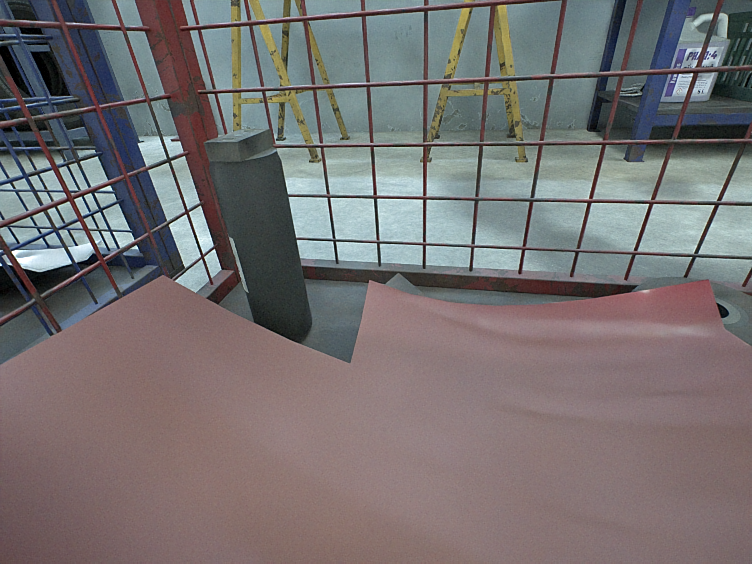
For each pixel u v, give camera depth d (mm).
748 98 1314
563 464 213
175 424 163
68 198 304
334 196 459
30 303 285
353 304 471
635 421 249
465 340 360
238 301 491
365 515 155
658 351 318
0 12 1584
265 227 335
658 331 337
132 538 119
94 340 180
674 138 360
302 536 139
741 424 237
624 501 190
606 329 351
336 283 516
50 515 116
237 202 320
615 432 241
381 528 151
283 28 1797
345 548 139
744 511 185
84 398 154
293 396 211
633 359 315
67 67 413
